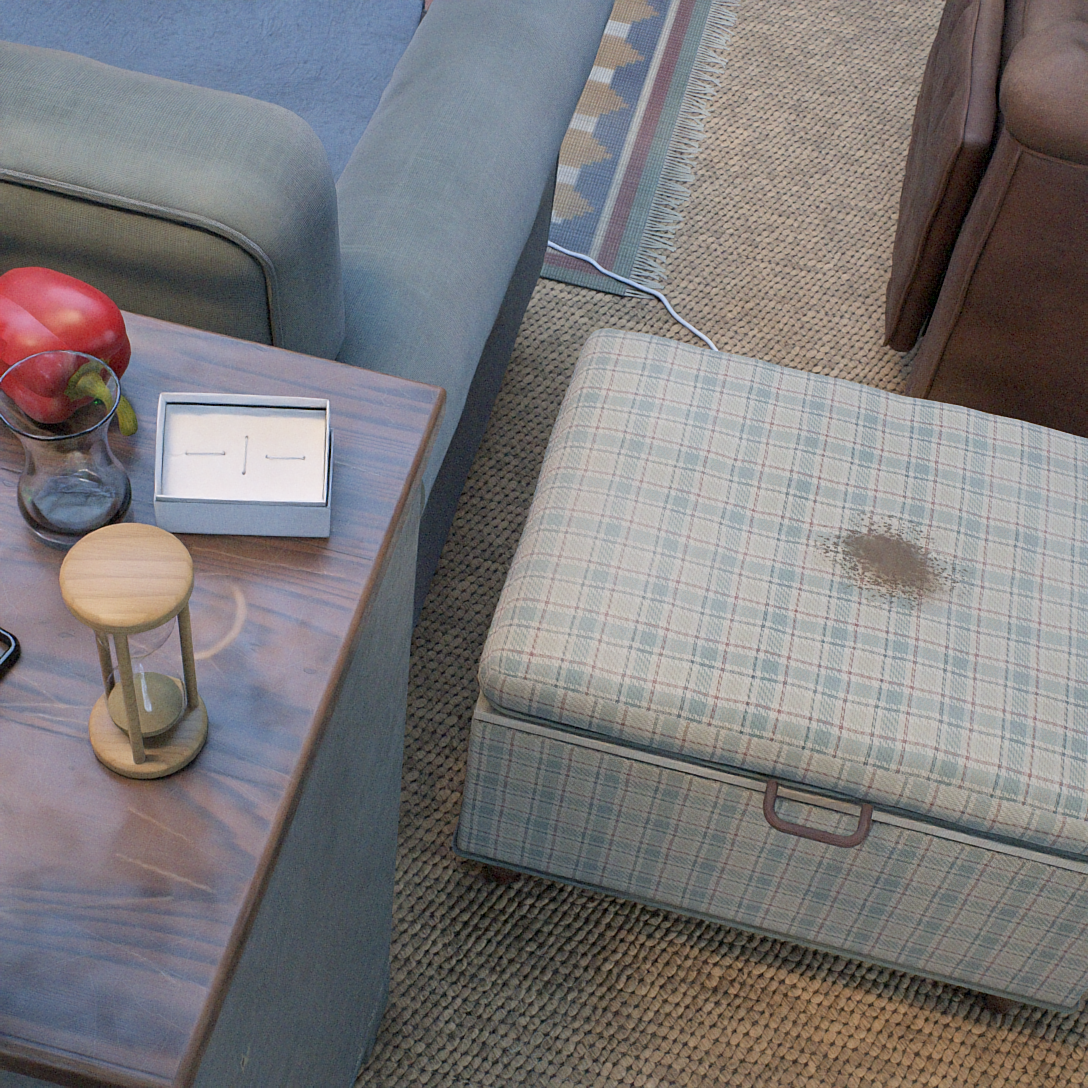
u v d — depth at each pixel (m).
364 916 1.300
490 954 1.671
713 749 1.400
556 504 1.503
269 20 1.864
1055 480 1.574
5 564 0.872
